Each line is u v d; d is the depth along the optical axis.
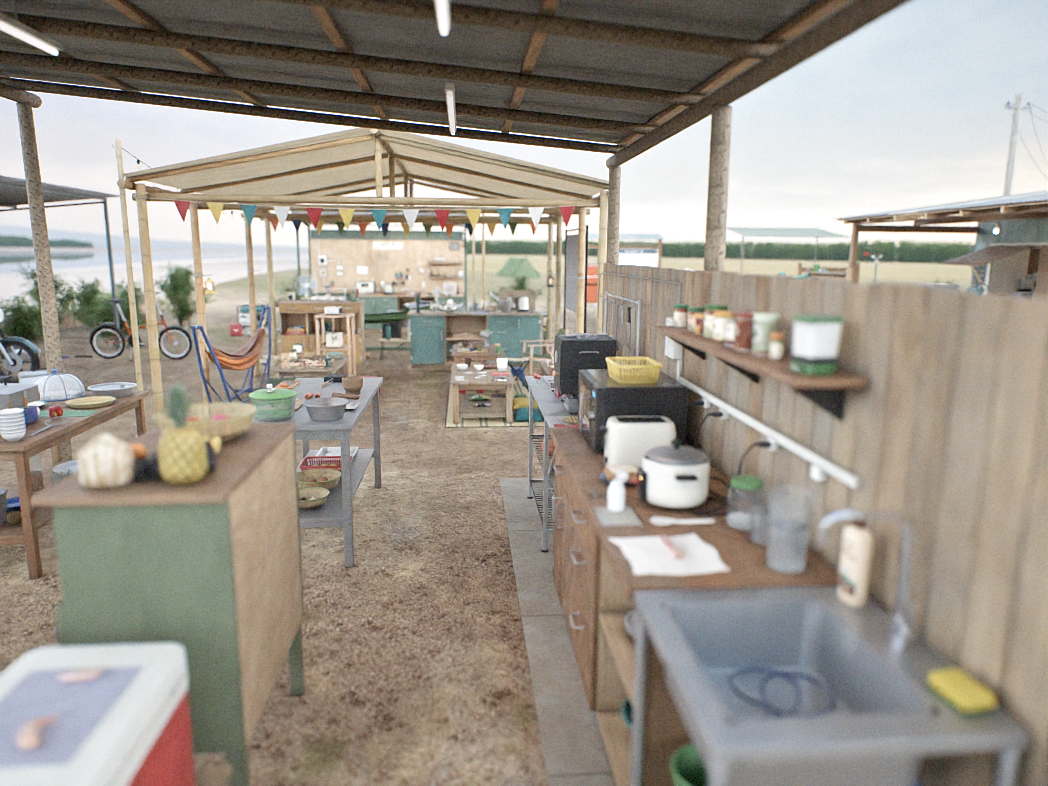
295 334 11.469
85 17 3.541
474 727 2.824
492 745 2.722
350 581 4.065
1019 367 1.422
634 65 3.488
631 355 4.722
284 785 2.508
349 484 4.159
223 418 2.600
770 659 1.942
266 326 16.234
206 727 2.171
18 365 9.774
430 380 10.472
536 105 4.611
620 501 2.559
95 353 12.876
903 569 1.662
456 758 2.650
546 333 12.308
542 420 7.932
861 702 1.716
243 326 16.194
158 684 1.730
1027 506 1.408
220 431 2.513
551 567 4.258
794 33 2.713
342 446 4.116
